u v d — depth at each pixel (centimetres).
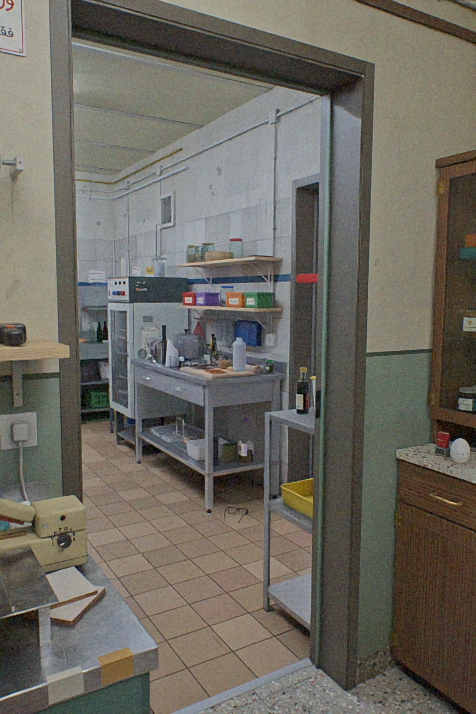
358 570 199.7
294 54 165.9
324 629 210.9
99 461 479.7
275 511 243.5
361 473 195.9
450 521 185.9
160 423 556.4
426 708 194.3
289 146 369.6
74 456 143.4
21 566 91.8
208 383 355.1
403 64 188.9
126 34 151.6
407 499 200.6
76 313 140.5
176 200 520.2
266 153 392.5
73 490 144.1
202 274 483.5
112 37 152.8
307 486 255.6
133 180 609.7
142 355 466.1
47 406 139.3
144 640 83.3
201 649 226.0
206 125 464.2
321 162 199.2
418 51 191.9
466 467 182.1
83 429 593.2
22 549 97.9
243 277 426.7
